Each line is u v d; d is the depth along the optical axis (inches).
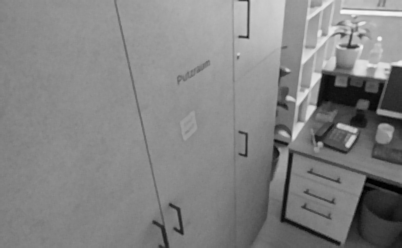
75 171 24.55
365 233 78.63
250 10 39.28
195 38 33.63
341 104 86.39
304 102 121.76
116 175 28.75
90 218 27.38
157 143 32.87
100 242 29.36
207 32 35.32
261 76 53.31
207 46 36.11
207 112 40.38
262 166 68.38
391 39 144.38
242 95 48.56
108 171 27.71
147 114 30.19
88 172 25.74
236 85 45.70
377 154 65.69
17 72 18.77
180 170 38.48
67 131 22.92
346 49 75.79
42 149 21.58
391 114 70.95
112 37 24.12
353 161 65.20
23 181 21.01
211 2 34.38
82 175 25.28
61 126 22.37
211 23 35.52
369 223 75.69
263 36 49.37
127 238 32.86
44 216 23.21
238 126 50.56
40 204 22.63
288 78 102.65
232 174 54.08
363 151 67.76
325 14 115.90
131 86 27.31
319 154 68.23
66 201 24.59
